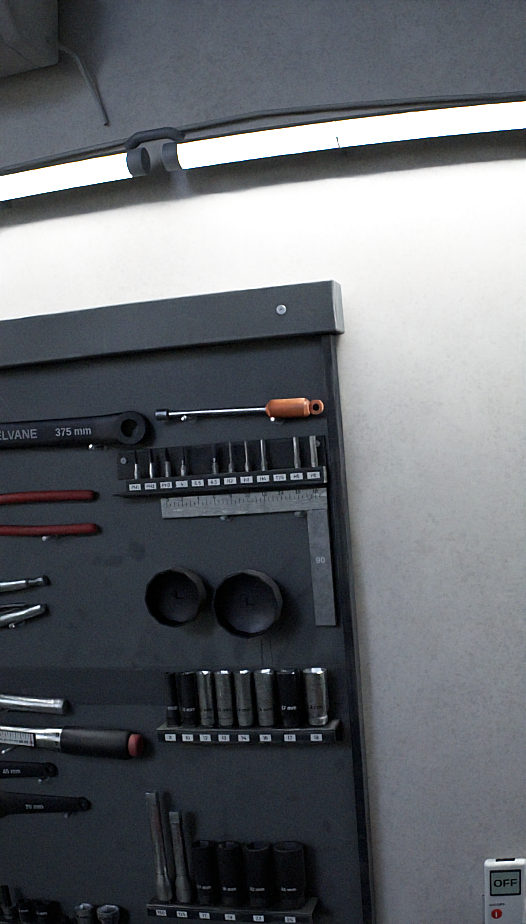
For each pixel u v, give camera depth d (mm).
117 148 1257
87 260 1271
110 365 1245
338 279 1201
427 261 1177
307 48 1197
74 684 1272
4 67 1254
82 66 1237
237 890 1197
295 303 1161
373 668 1210
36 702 1265
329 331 1155
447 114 1103
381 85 1179
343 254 1198
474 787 1187
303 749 1210
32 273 1289
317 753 1206
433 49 1163
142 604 1248
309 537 1186
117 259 1262
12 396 1277
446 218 1170
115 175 1202
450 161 1165
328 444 1189
